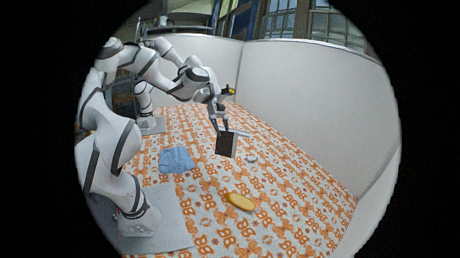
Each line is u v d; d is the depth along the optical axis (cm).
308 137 90.3
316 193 59.4
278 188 61.4
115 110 218.4
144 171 54.5
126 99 209.5
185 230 35.8
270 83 114.6
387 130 32.9
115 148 17.4
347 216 43.2
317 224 42.6
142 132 81.4
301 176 70.6
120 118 20.3
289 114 103.2
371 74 34.6
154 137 80.8
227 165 71.0
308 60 73.3
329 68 61.0
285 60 91.8
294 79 90.1
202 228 39.1
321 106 75.4
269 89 117.6
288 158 84.5
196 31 178.7
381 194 24.5
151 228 29.6
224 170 67.5
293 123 101.3
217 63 137.2
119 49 18.2
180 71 68.0
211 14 252.6
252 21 137.6
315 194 58.8
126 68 27.6
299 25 88.8
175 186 52.7
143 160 60.6
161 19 128.0
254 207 48.7
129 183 23.9
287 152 90.6
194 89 48.0
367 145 47.8
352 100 53.1
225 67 145.2
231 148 46.6
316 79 73.1
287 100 101.9
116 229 62.7
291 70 90.0
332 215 45.8
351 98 53.4
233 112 141.4
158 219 34.9
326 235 36.5
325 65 62.8
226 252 32.3
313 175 72.2
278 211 49.7
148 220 29.2
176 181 55.3
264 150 88.6
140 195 27.8
